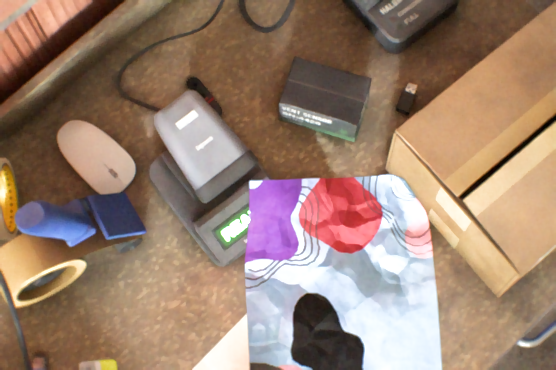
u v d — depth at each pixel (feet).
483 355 3.895
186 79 4.206
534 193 3.571
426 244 4.004
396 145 3.753
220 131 3.526
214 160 3.517
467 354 3.897
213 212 3.889
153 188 4.088
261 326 3.937
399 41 4.093
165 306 3.965
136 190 4.087
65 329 3.947
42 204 3.386
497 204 3.555
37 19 3.973
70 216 3.548
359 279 3.978
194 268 4.002
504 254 3.561
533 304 3.942
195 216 4.002
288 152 4.118
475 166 3.598
